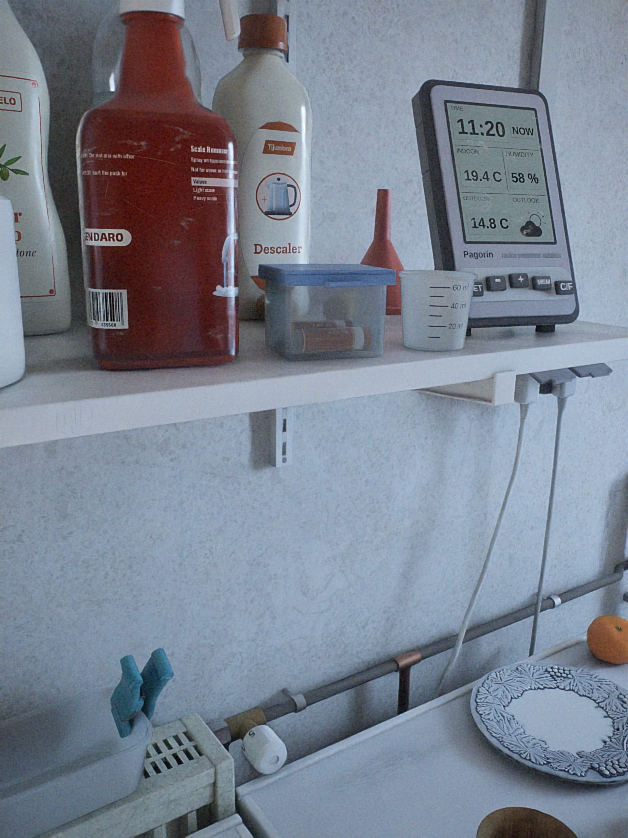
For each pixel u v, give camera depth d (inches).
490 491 38.99
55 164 23.58
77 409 13.74
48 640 27.11
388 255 27.29
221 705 32.26
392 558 36.07
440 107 21.87
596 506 44.77
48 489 25.84
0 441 13.11
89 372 16.15
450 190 21.65
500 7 32.06
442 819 28.07
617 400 43.48
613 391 43.06
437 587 38.39
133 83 15.25
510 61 33.07
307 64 27.63
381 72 29.49
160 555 28.90
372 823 27.83
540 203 22.81
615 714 33.44
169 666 26.26
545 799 29.13
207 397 15.19
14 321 14.65
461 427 36.67
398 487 35.20
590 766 30.09
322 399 16.82
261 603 32.21
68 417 13.68
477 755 31.48
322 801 28.84
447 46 30.98
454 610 39.57
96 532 27.20
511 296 21.97
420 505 36.31
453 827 27.70
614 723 32.92
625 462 45.43
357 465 33.47
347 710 36.74
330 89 28.40
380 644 36.98
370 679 35.05
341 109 28.86
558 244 22.89
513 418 38.69
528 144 22.92
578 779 29.36
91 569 27.42
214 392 15.25
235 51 25.99
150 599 29.10
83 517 26.79
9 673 26.57
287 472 31.39
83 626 27.76
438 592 38.52
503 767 30.81
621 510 46.40
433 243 22.24
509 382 19.98
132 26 15.21
